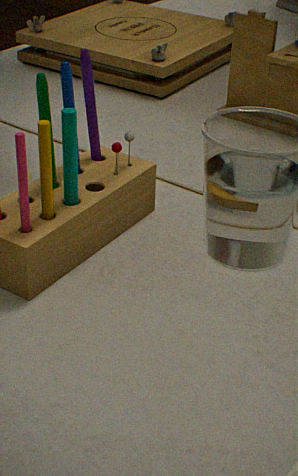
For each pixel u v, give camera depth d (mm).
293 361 450
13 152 681
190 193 626
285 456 387
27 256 474
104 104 787
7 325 469
